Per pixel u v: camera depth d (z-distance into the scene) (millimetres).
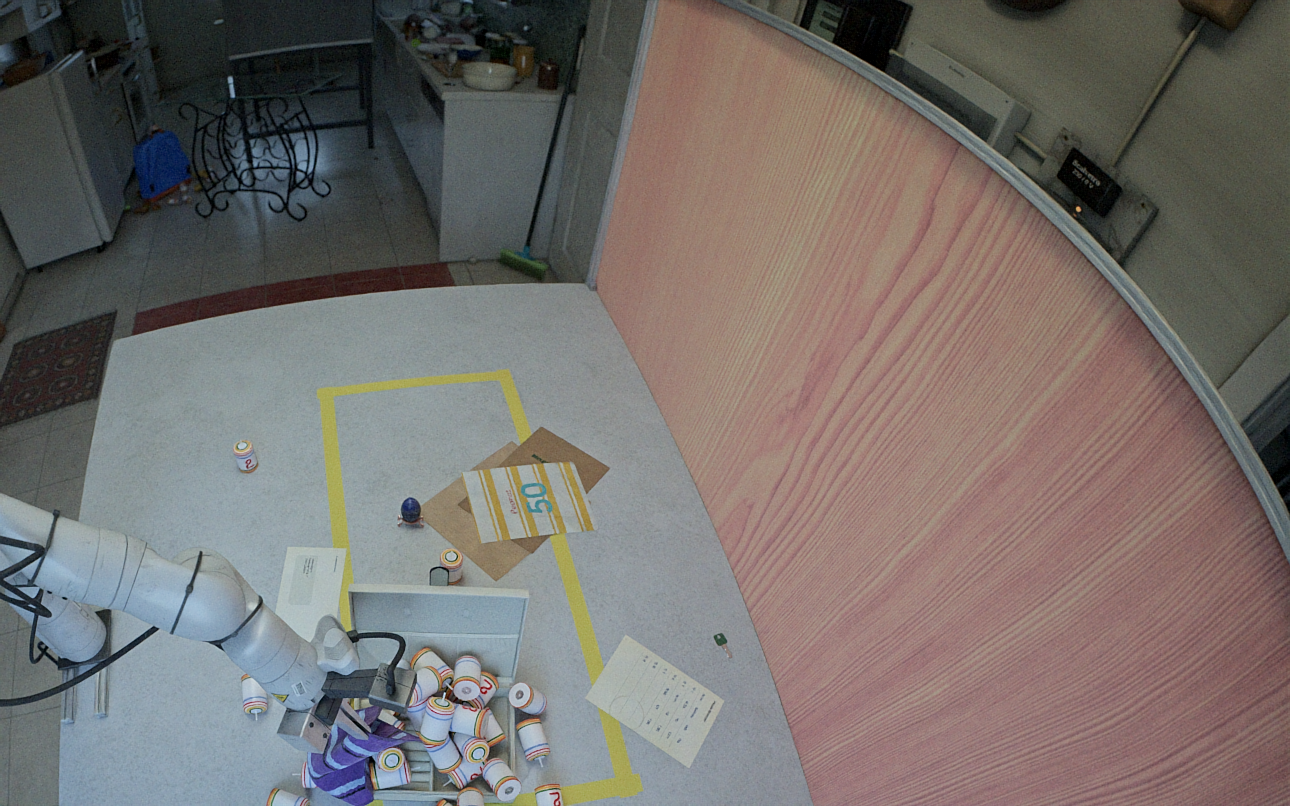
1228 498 235
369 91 2789
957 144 366
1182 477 282
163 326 2471
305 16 2184
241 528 1130
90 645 980
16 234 2392
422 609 893
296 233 2761
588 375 1310
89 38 2547
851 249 613
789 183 665
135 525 1128
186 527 1128
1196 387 225
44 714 1826
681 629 1093
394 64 2584
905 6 474
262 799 963
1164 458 297
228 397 1250
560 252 2526
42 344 2444
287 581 1091
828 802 950
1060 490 437
